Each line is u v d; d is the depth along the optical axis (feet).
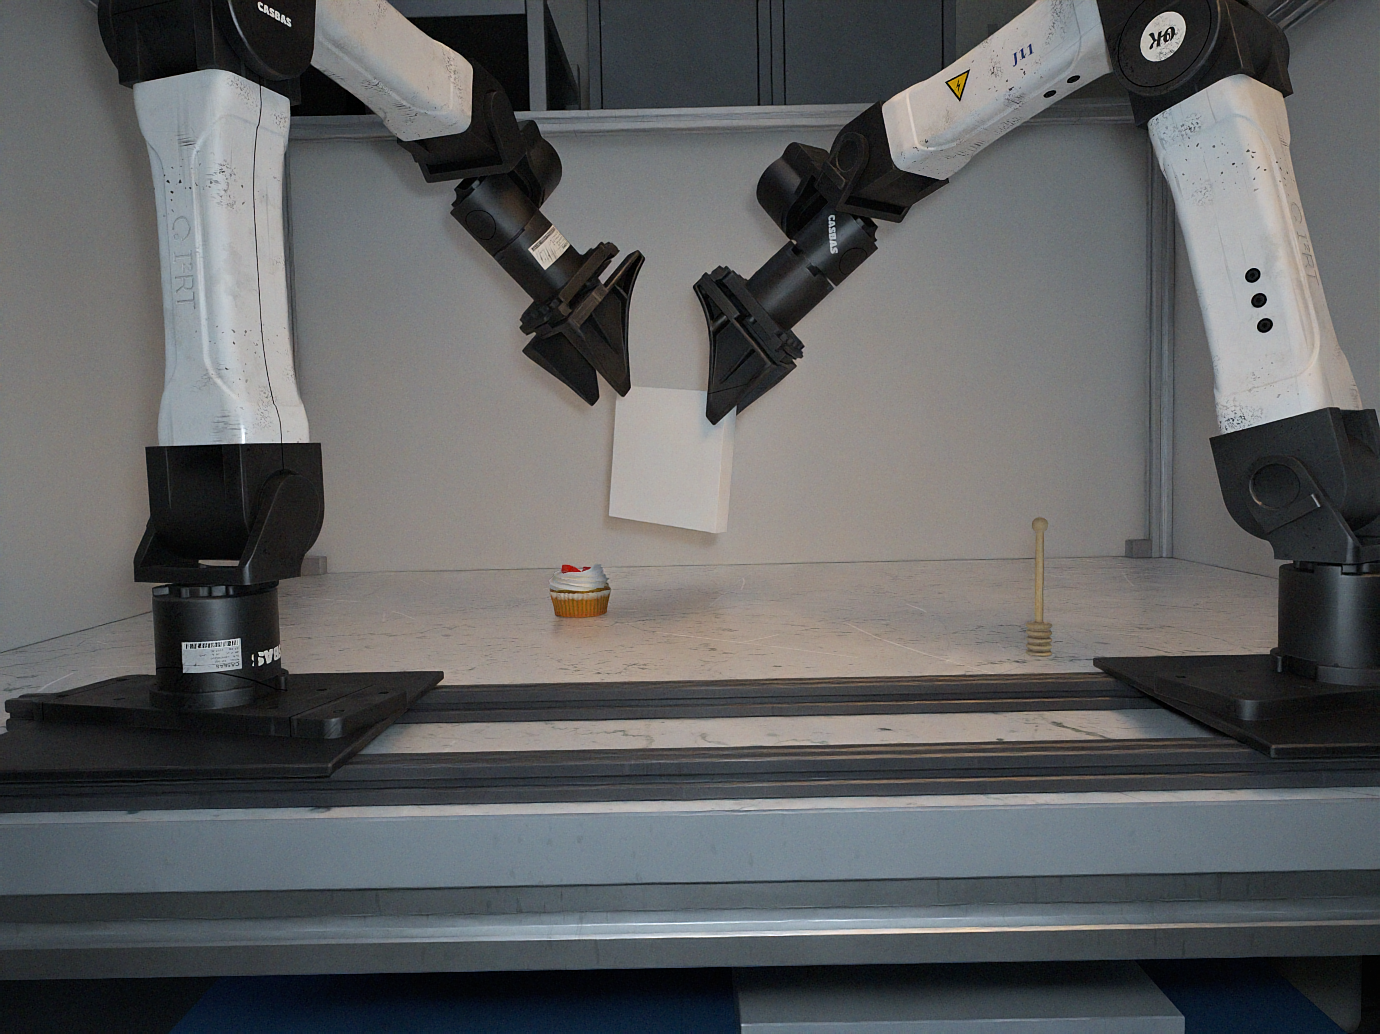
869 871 1.447
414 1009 3.766
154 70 1.686
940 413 4.832
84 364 3.283
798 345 2.788
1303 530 1.658
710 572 4.558
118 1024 5.049
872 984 3.252
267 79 1.714
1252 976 3.874
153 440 3.691
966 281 4.793
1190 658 2.031
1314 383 1.670
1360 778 1.475
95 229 3.359
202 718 1.624
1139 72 1.832
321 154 4.770
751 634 2.902
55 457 3.124
